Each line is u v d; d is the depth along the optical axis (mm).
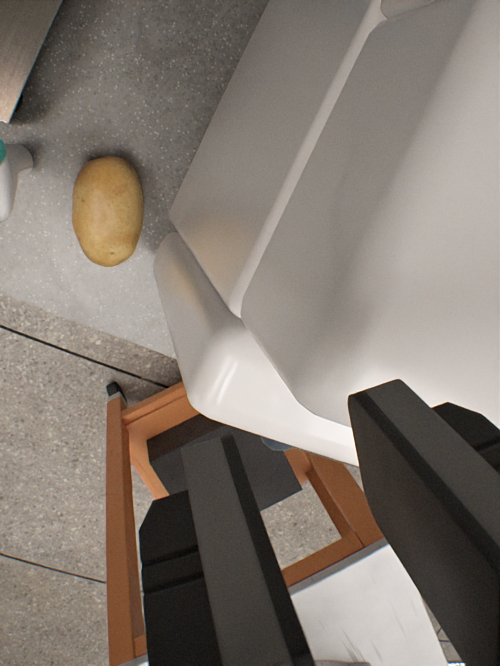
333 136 179
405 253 130
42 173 457
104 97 452
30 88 435
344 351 134
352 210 146
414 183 128
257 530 54
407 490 61
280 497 1298
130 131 465
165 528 63
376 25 195
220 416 230
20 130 443
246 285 213
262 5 458
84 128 455
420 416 65
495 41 121
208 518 57
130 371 1465
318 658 695
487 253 134
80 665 1710
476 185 128
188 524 63
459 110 124
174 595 53
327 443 244
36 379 1412
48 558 1566
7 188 328
